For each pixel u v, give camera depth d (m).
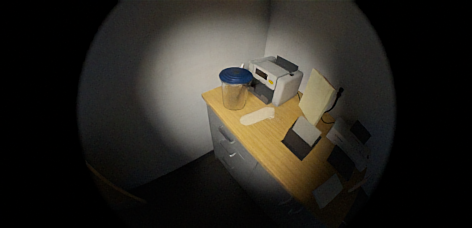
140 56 0.477
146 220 0.734
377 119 0.403
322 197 0.360
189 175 1.269
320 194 0.372
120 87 0.477
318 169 0.480
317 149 0.556
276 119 0.689
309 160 0.517
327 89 0.508
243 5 0.626
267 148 0.567
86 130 0.346
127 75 0.478
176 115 0.847
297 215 0.492
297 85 0.745
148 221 0.735
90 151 0.397
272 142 0.589
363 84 0.454
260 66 0.716
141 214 0.770
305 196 0.398
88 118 0.349
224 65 0.853
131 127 0.644
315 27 0.567
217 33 0.672
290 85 0.679
